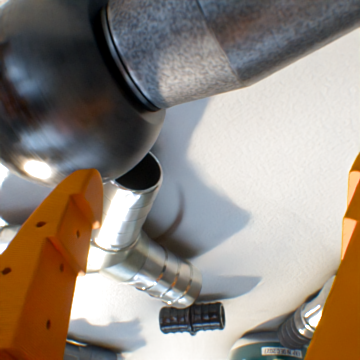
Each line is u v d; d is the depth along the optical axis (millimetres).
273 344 348
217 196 237
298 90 184
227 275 297
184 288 261
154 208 246
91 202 96
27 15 124
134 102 133
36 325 79
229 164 218
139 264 240
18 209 251
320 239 263
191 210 246
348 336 63
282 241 266
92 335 379
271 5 112
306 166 217
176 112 195
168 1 118
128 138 133
